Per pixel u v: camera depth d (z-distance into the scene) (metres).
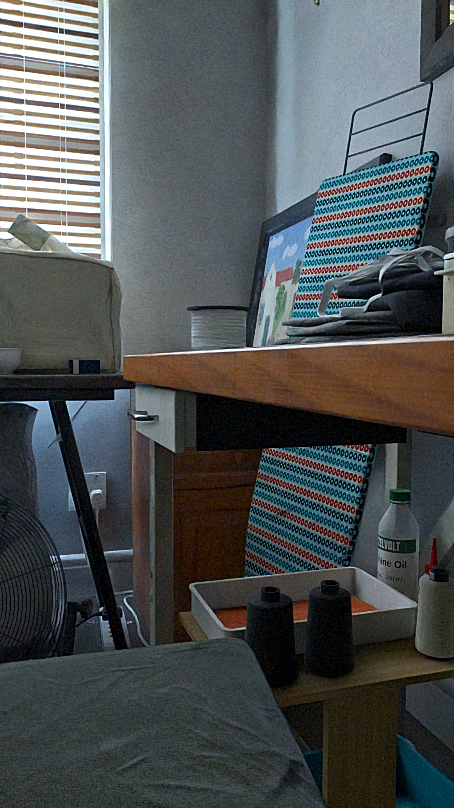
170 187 2.120
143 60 2.066
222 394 0.536
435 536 1.086
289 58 2.014
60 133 1.958
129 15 2.044
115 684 0.560
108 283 1.577
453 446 1.280
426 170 1.251
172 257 2.138
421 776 1.104
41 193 1.952
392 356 0.290
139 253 2.103
